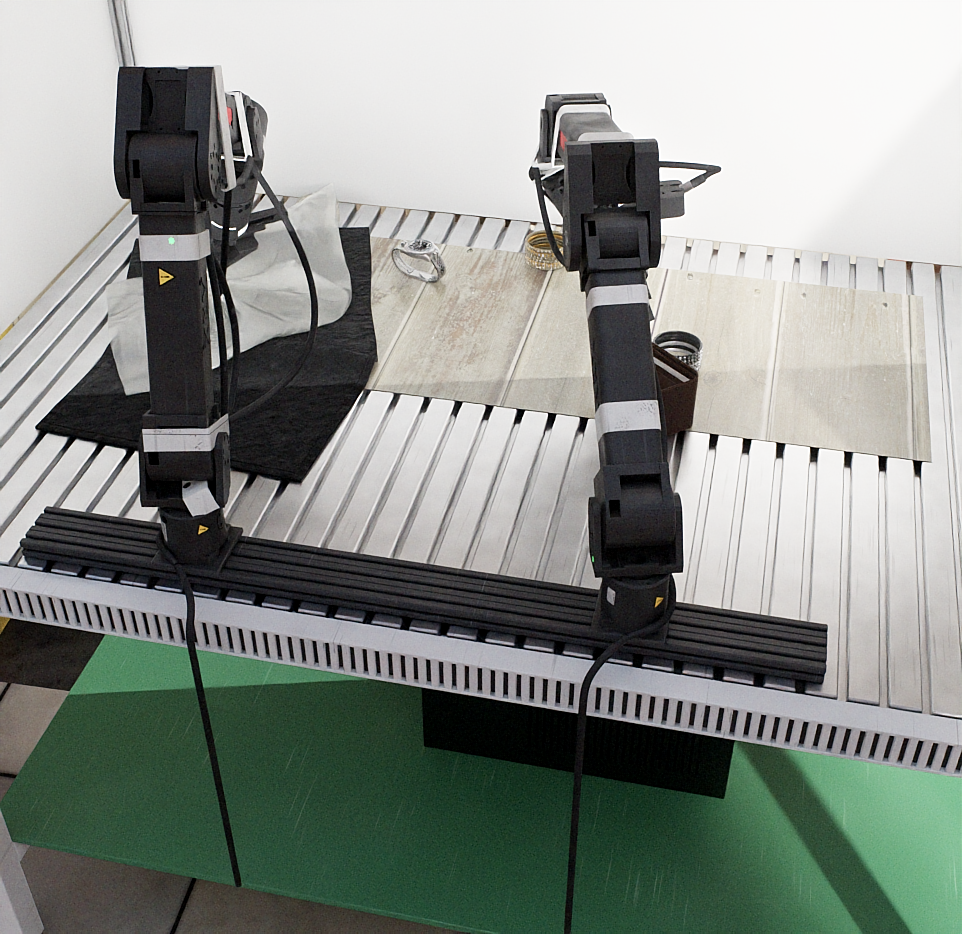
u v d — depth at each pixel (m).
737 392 1.583
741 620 1.258
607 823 1.800
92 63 1.816
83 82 1.799
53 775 1.865
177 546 1.299
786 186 1.800
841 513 1.411
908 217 1.789
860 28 1.652
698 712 1.220
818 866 1.746
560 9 1.720
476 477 1.460
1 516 1.410
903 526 1.394
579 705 1.198
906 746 1.192
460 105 1.832
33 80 1.678
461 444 1.506
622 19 1.710
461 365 1.629
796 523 1.398
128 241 1.876
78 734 1.923
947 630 1.275
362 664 1.284
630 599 1.209
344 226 1.923
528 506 1.421
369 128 1.884
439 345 1.664
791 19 1.663
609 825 1.797
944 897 1.709
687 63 1.727
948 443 1.526
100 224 1.901
